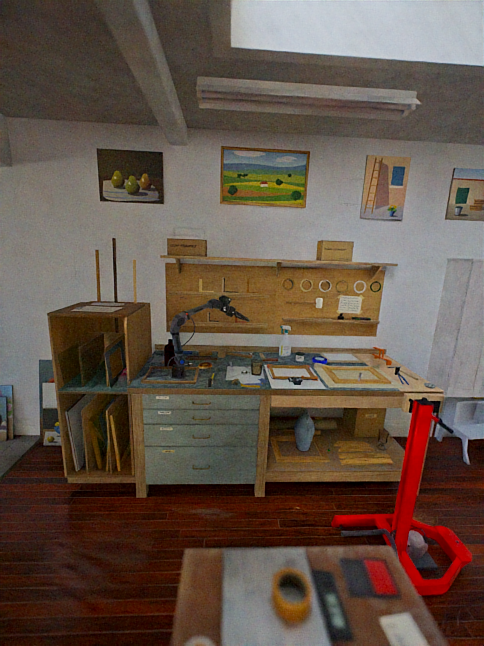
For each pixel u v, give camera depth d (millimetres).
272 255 2623
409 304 2782
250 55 1464
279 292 2681
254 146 2424
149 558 1758
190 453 2103
